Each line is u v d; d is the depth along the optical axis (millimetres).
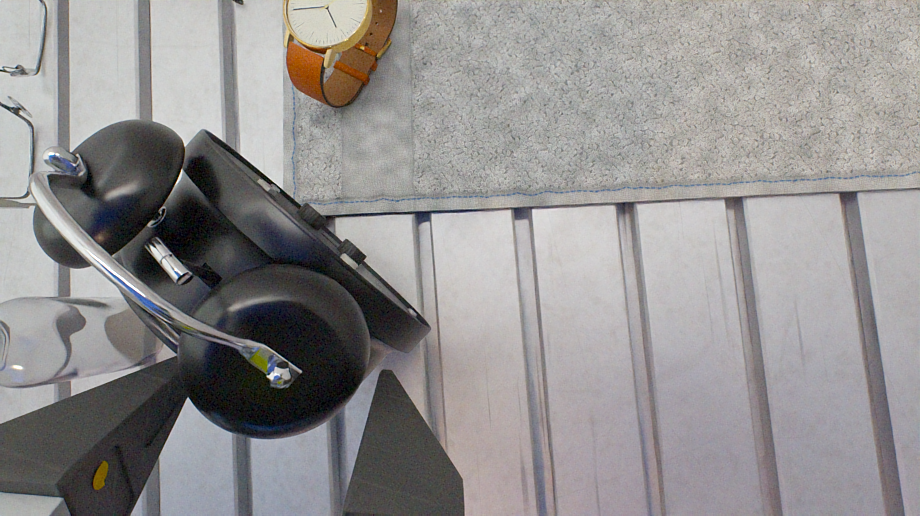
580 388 239
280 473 252
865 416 224
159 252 127
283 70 265
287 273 126
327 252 142
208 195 142
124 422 115
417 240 259
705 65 240
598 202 241
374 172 255
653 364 236
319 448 251
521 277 258
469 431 243
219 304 120
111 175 126
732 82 238
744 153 235
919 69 229
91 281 273
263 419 126
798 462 226
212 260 144
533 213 248
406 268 253
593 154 243
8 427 107
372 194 254
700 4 243
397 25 260
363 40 258
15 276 278
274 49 272
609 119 244
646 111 242
